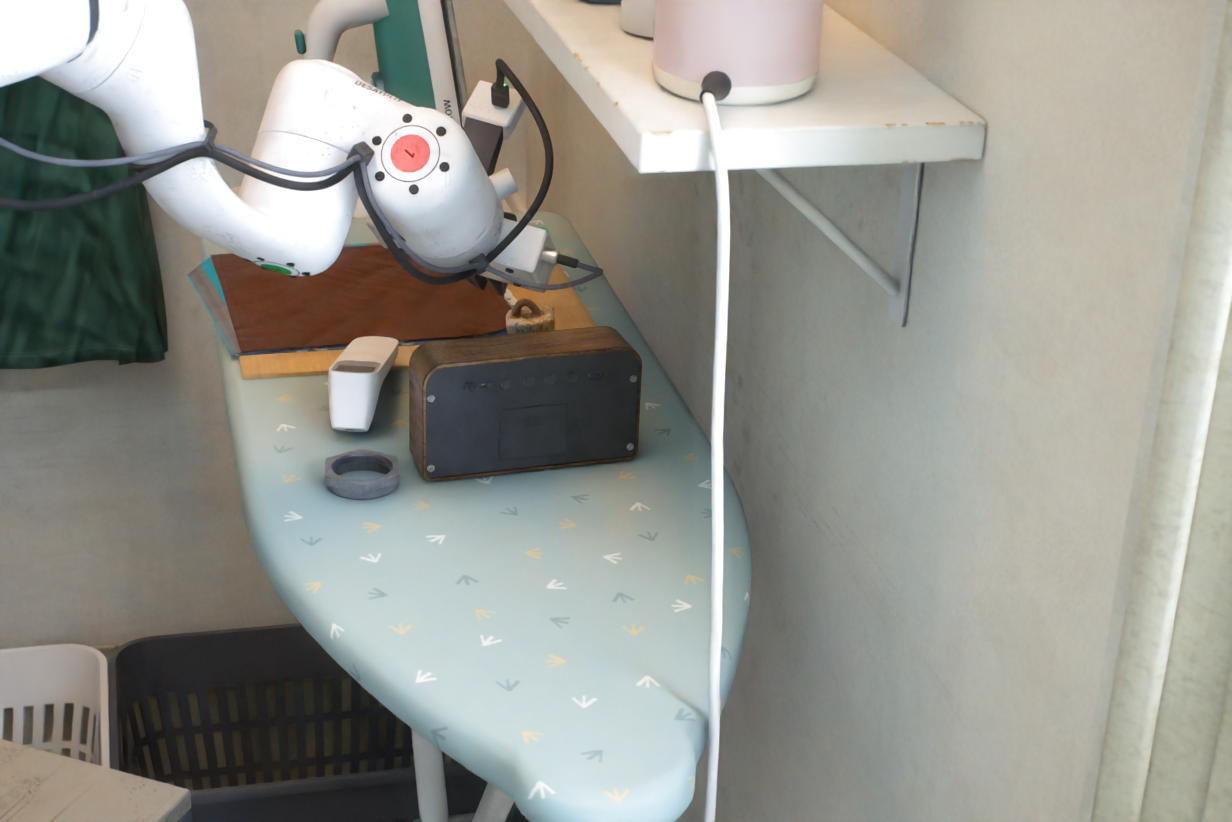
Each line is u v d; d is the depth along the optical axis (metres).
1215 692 0.929
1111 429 0.961
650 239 1.779
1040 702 1.057
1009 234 1.057
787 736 1.484
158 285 2.179
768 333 1.467
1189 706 0.941
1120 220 0.939
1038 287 1.028
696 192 1.627
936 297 1.158
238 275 1.767
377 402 1.558
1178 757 0.953
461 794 2.206
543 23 1.242
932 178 1.153
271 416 1.527
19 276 2.135
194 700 2.458
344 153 1.323
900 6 1.183
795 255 1.397
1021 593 1.071
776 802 1.522
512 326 1.616
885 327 1.239
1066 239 0.994
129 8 1.194
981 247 1.093
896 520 1.242
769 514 1.492
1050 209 1.009
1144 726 0.952
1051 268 1.012
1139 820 0.979
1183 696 0.942
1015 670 1.085
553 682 1.206
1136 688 0.949
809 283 1.372
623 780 1.118
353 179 1.332
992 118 1.069
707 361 1.627
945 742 1.188
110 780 1.429
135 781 1.429
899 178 1.201
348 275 1.778
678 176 1.676
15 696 2.369
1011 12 1.039
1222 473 0.894
